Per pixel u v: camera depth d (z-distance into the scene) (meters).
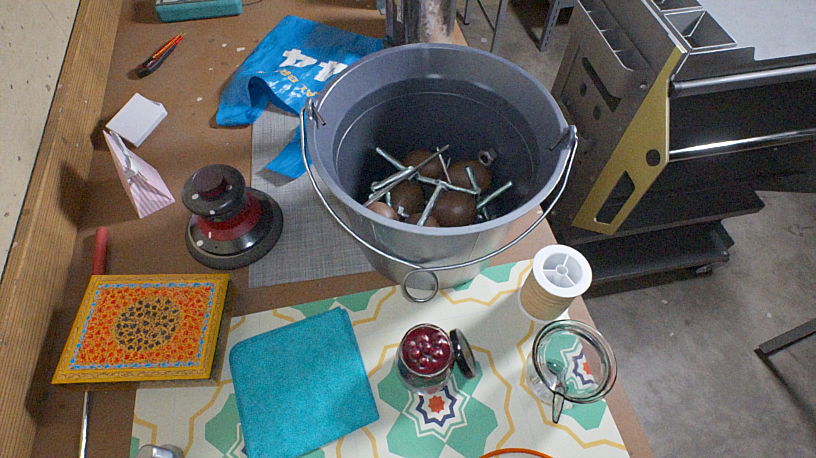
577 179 1.234
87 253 0.703
